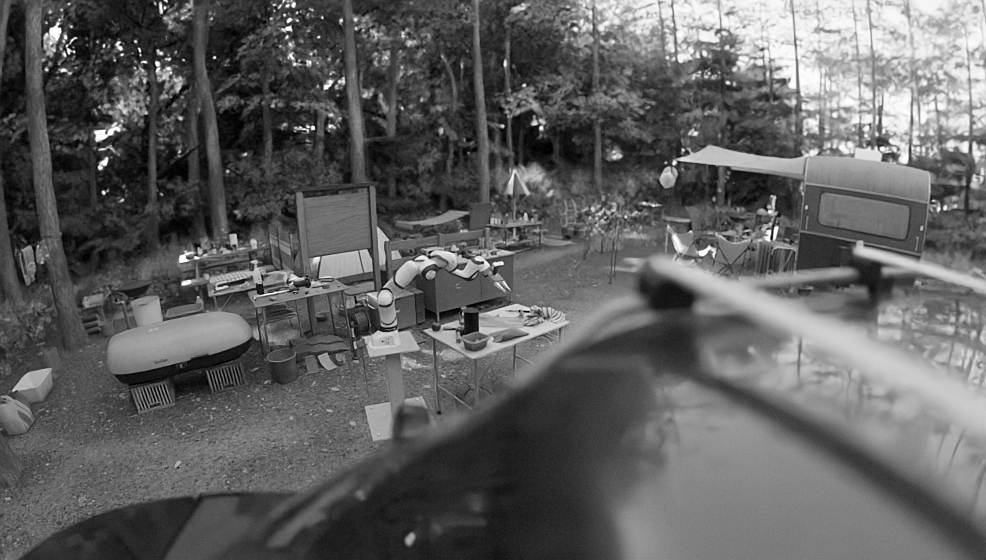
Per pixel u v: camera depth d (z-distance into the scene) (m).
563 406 0.455
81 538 0.641
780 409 0.324
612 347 0.588
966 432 0.195
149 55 6.987
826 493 0.210
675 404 0.385
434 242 5.239
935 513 0.145
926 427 0.225
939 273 0.507
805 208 5.083
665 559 0.213
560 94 13.770
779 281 0.664
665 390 0.419
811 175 4.946
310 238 4.214
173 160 12.157
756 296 0.431
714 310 0.700
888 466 0.205
